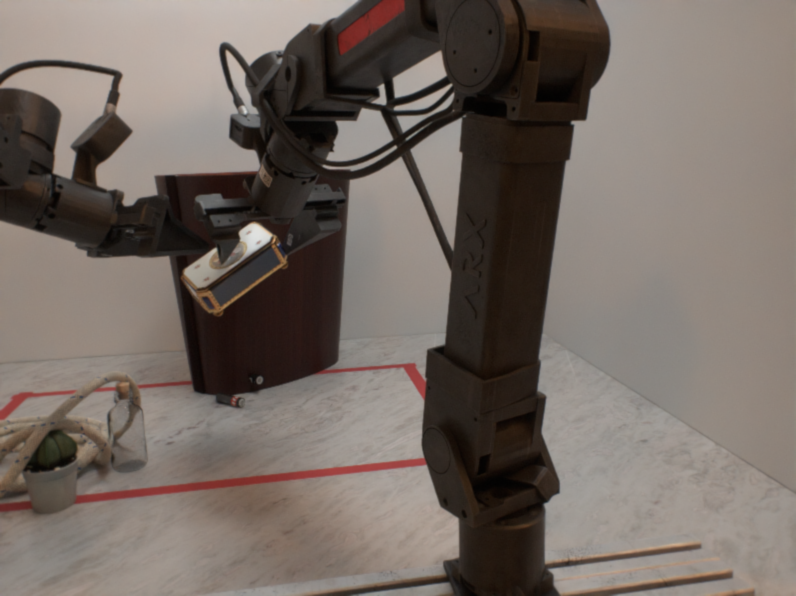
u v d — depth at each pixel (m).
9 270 1.251
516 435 0.485
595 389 1.055
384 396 1.048
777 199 0.724
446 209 1.373
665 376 0.955
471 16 0.398
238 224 0.708
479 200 0.436
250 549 0.645
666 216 0.930
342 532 0.670
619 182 1.050
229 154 1.283
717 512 0.689
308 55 0.587
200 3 1.229
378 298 1.381
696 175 0.859
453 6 0.409
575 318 1.234
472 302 0.455
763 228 0.747
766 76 0.729
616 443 0.858
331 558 0.627
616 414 0.952
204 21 1.236
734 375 0.809
